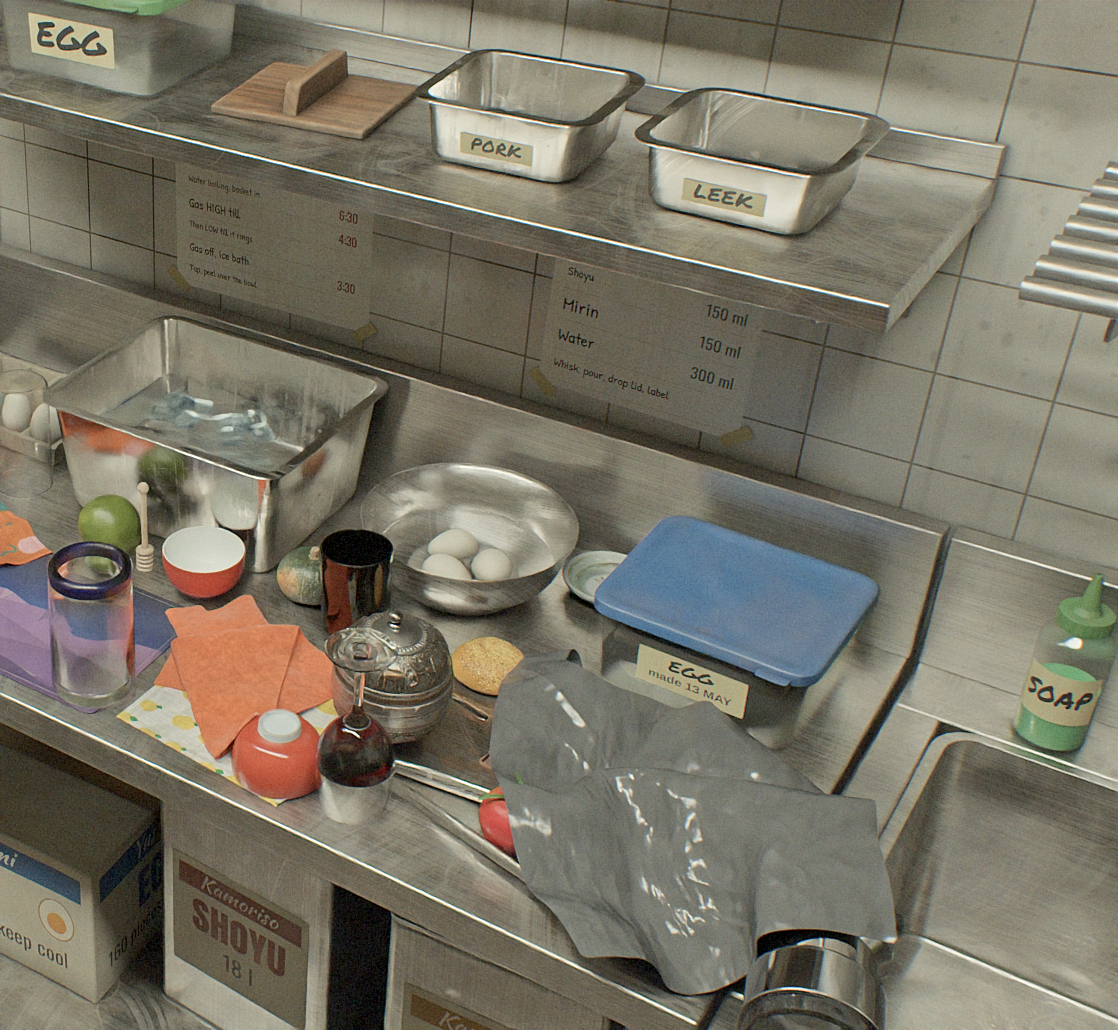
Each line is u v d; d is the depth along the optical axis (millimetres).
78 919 2130
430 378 2032
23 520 2051
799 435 1818
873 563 1800
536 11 1784
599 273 1868
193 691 1769
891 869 1651
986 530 1750
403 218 1622
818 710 1758
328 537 1837
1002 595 1738
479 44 1836
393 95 1791
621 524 1954
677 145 1513
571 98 1699
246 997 2084
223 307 2195
